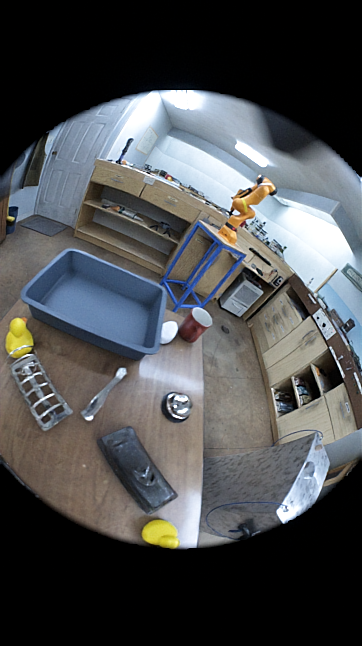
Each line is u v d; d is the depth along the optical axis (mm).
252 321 2521
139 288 571
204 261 2005
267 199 3696
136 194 1495
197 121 1475
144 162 2516
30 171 1028
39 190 1456
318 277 2136
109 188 1778
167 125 1873
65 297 442
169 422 379
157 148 2482
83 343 397
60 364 331
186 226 2066
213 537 485
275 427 1433
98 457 248
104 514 158
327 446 1069
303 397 1380
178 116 1477
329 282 1930
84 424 280
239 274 2275
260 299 2429
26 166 882
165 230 2004
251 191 1259
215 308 2388
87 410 286
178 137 2292
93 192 1598
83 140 1095
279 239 3367
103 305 502
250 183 3471
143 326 533
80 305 456
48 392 277
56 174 1365
